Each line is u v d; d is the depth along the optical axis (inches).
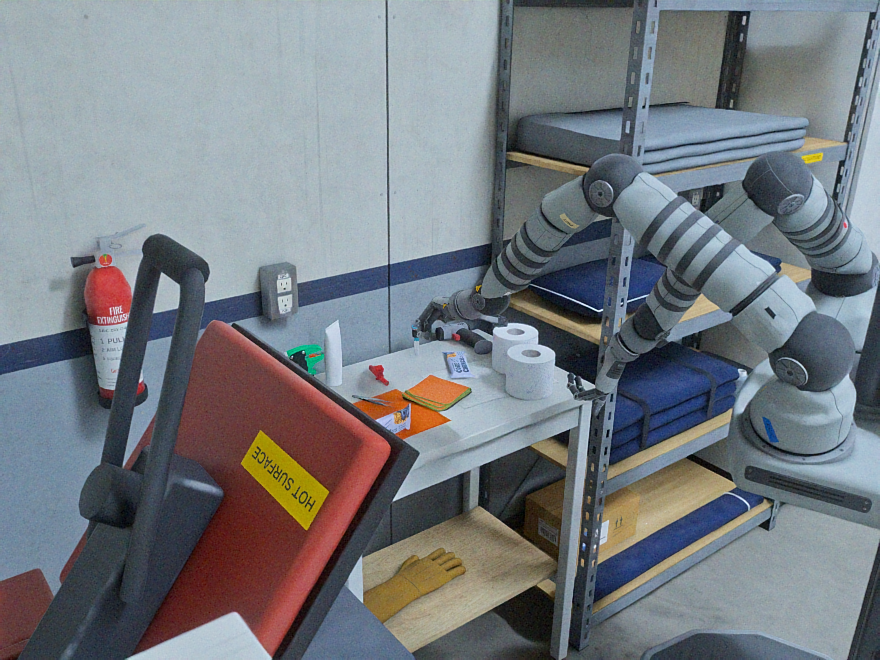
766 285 47.58
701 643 78.49
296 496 29.81
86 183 60.48
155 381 68.94
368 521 29.36
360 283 78.78
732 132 78.76
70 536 68.70
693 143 76.63
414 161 78.08
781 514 116.22
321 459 29.78
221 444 34.16
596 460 81.79
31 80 56.14
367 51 71.25
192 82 62.87
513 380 74.07
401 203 78.73
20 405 62.70
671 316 59.87
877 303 53.54
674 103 95.31
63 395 64.50
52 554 68.22
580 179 52.82
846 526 113.79
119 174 61.73
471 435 67.99
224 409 35.07
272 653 28.86
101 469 30.86
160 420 28.65
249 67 65.25
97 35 57.76
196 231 66.92
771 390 49.51
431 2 73.63
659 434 90.36
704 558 106.75
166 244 29.41
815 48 96.38
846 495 48.84
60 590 32.27
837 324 46.97
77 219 60.90
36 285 60.62
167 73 61.52
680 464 120.91
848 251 57.43
